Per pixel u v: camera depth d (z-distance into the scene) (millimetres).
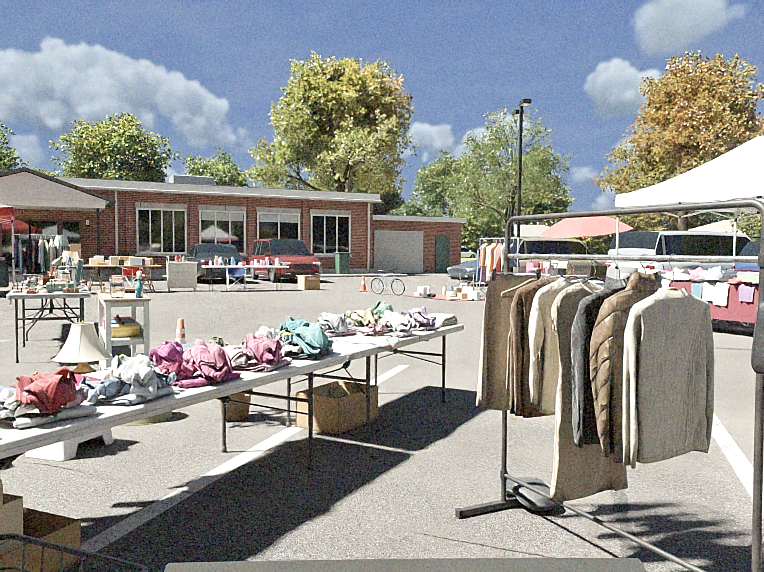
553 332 2656
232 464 3697
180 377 2835
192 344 3675
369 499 3191
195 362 2884
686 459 3884
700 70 39843
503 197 46268
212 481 3427
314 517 2973
